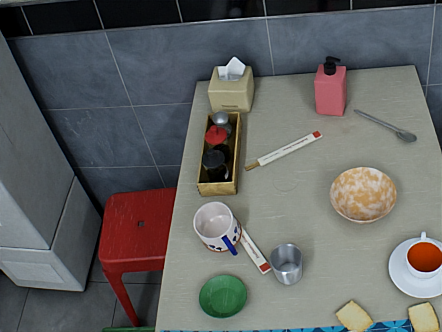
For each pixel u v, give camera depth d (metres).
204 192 1.216
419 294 0.970
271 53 1.551
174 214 1.185
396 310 0.958
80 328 1.593
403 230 1.117
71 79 1.580
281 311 0.972
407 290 0.980
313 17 1.481
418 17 1.498
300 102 1.490
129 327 1.473
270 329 0.940
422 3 1.469
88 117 1.684
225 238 1.046
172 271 1.056
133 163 1.833
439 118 1.757
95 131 1.726
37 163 1.528
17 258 1.556
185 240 1.124
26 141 1.478
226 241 1.042
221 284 1.018
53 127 1.709
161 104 1.658
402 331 0.917
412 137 1.345
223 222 1.142
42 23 1.446
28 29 1.456
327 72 1.373
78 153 1.794
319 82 1.372
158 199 1.566
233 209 1.193
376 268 1.043
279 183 1.252
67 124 1.702
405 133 1.358
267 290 1.014
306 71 1.600
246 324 0.950
